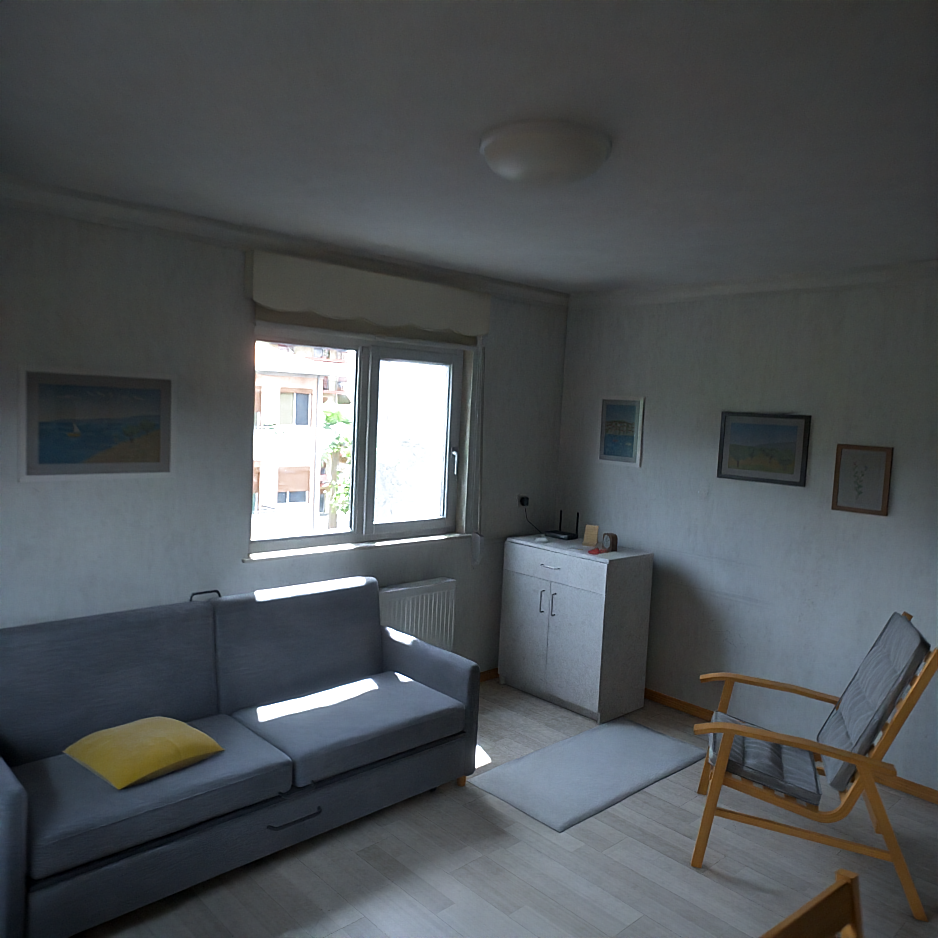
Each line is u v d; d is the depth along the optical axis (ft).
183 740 9.277
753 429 14.327
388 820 11.015
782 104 6.294
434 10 5.047
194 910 8.964
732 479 14.697
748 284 14.203
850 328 13.123
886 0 4.714
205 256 11.693
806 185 8.421
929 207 9.089
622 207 9.635
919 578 12.465
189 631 10.952
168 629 10.751
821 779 12.964
